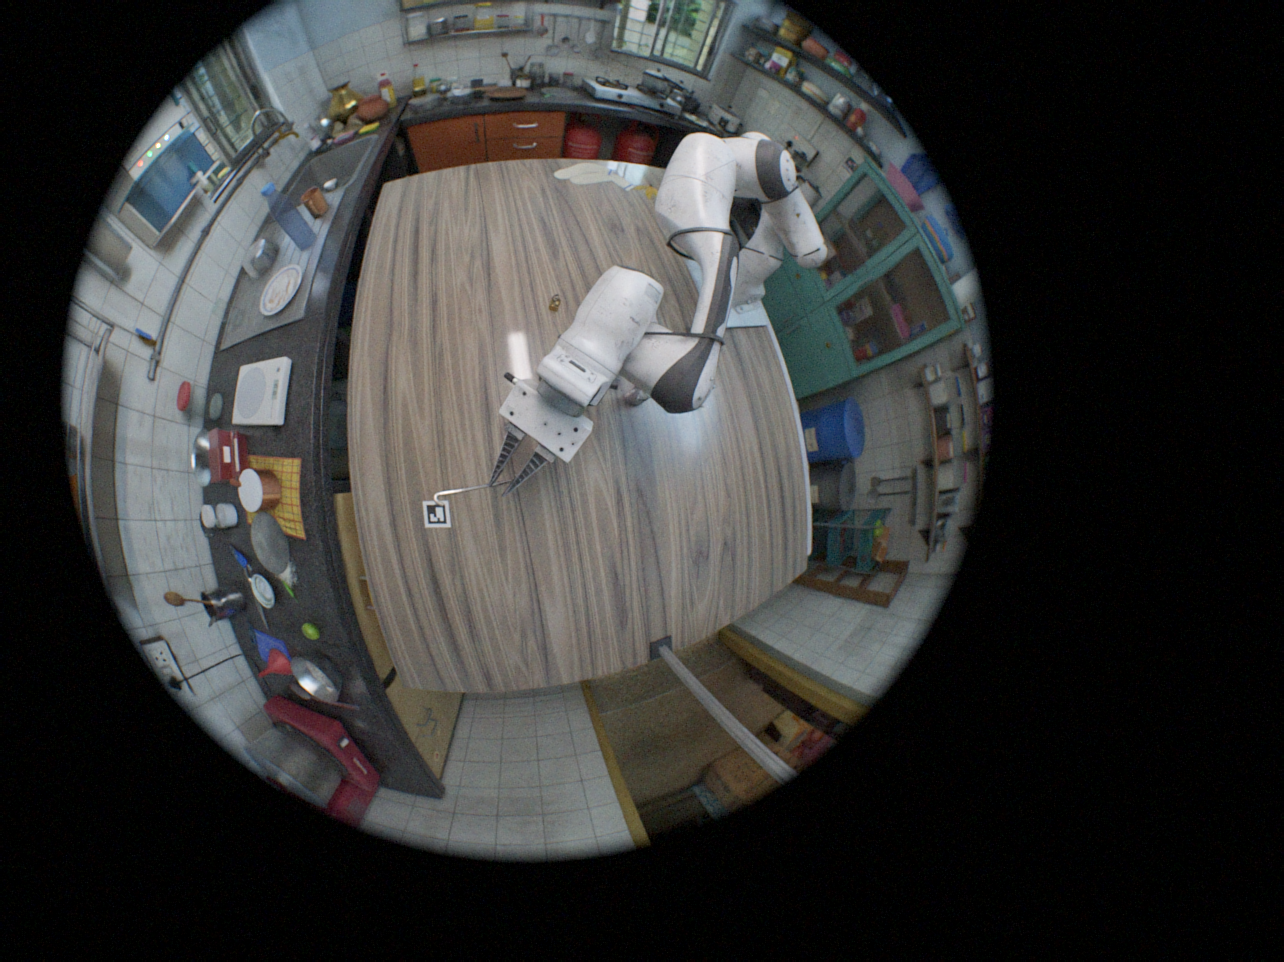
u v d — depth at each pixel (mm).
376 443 579
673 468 581
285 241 663
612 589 509
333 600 411
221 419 499
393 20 440
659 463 584
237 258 616
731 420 613
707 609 483
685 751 668
